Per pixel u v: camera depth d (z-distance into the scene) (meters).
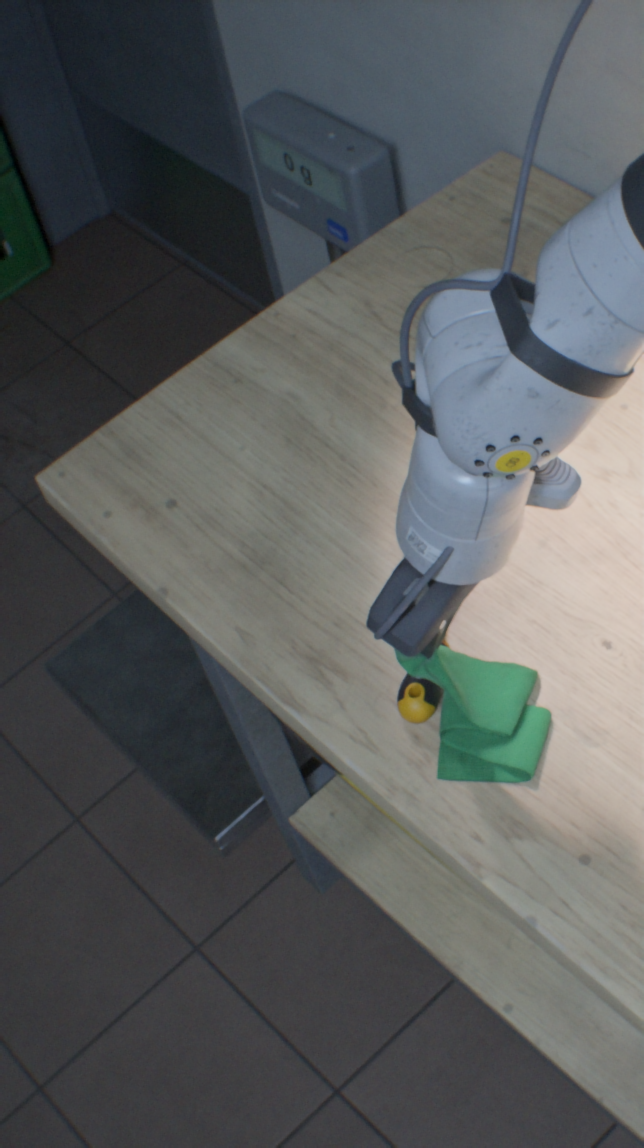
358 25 1.517
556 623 1.101
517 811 1.006
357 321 1.321
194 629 1.128
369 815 1.740
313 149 1.584
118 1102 1.773
